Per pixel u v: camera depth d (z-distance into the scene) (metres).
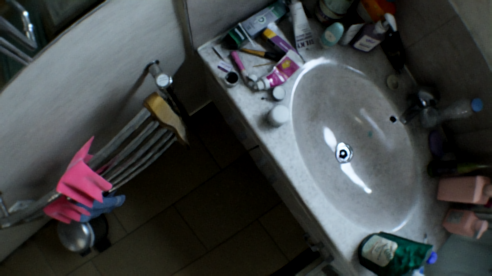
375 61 0.779
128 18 0.434
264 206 1.494
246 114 0.723
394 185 0.821
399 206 0.779
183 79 0.905
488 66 0.495
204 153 1.494
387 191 0.830
